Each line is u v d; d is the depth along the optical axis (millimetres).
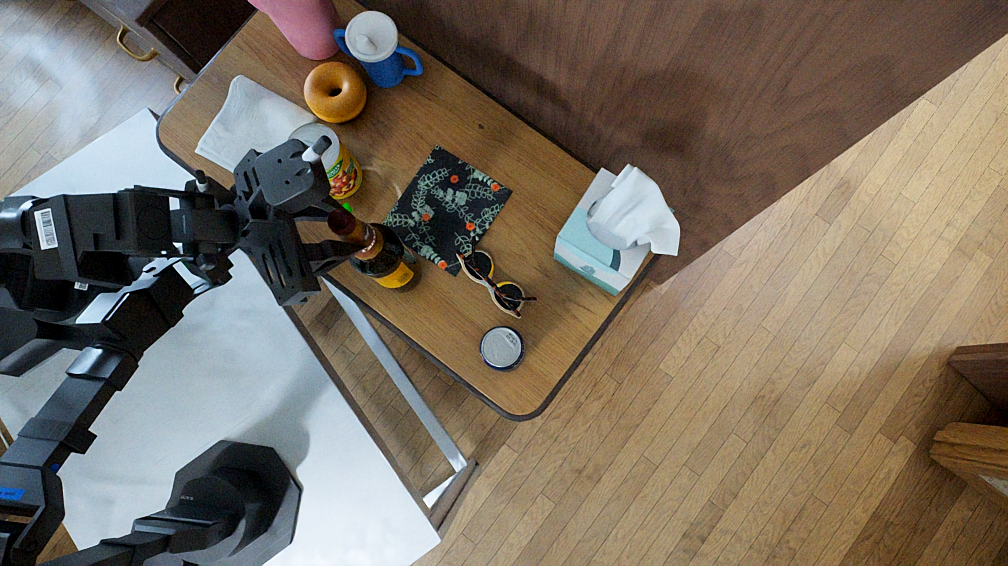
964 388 1583
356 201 834
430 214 829
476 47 898
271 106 838
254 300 899
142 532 665
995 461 1341
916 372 1590
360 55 765
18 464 476
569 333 806
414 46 868
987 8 433
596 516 1539
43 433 498
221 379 882
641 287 1626
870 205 1657
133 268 898
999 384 1476
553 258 821
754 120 704
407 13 913
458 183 835
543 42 787
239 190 523
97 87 1716
